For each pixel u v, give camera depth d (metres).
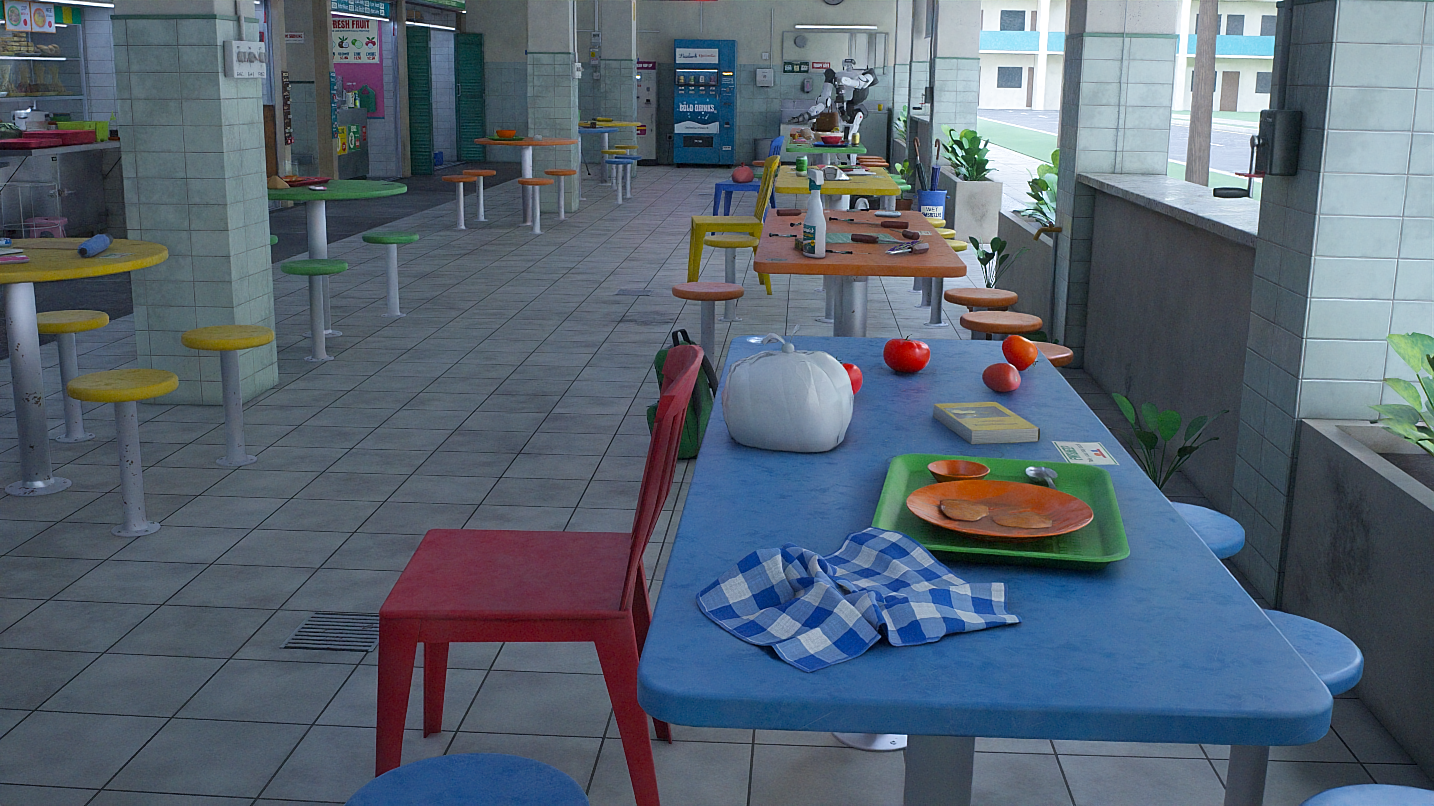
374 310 7.724
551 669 3.081
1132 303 5.454
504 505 4.252
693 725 1.254
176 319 5.400
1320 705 1.233
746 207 14.111
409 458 4.758
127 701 2.883
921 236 4.917
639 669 1.301
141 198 5.298
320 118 14.806
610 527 4.058
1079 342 6.359
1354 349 3.314
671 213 13.396
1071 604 1.470
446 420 5.287
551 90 13.039
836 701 1.241
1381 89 3.173
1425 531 2.667
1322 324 3.305
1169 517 1.768
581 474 4.594
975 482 1.812
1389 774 2.635
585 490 4.417
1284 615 2.244
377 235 7.410
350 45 17.414
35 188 9.758
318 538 3.925
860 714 1.241
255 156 5.544
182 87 5.191
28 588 3.505
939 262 4.221
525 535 2.624
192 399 5.471
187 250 5.334
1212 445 4.348
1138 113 6.111
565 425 5.234
